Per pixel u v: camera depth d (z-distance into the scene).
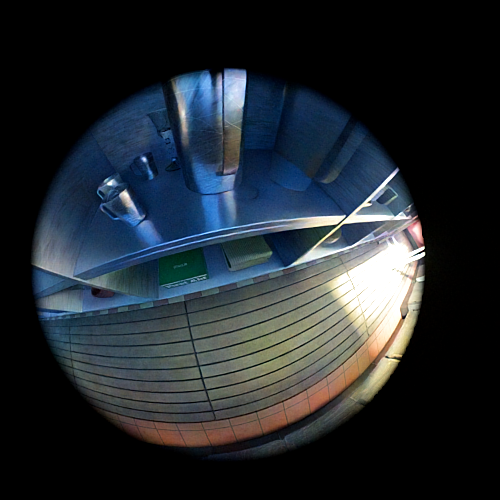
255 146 0.302
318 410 0.288
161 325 0.504
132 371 0.386
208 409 0.337
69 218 0.110
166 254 0.163
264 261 0.503
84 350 0.375
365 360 0.367
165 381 0.389
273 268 0.500
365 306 0.519
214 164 0.130
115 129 0.129
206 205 0.167
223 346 0.477
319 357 0.429
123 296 0.435
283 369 0.422
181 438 0.235
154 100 0.109
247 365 0.439
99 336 0.436
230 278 0.481
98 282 0.177
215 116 0.072
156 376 0.393
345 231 0.572
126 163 0.231
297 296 0.569
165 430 0.250
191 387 0.386
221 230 0.148
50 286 0.103
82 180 0.124
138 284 0.331
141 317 0.512
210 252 0.528
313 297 0.564
